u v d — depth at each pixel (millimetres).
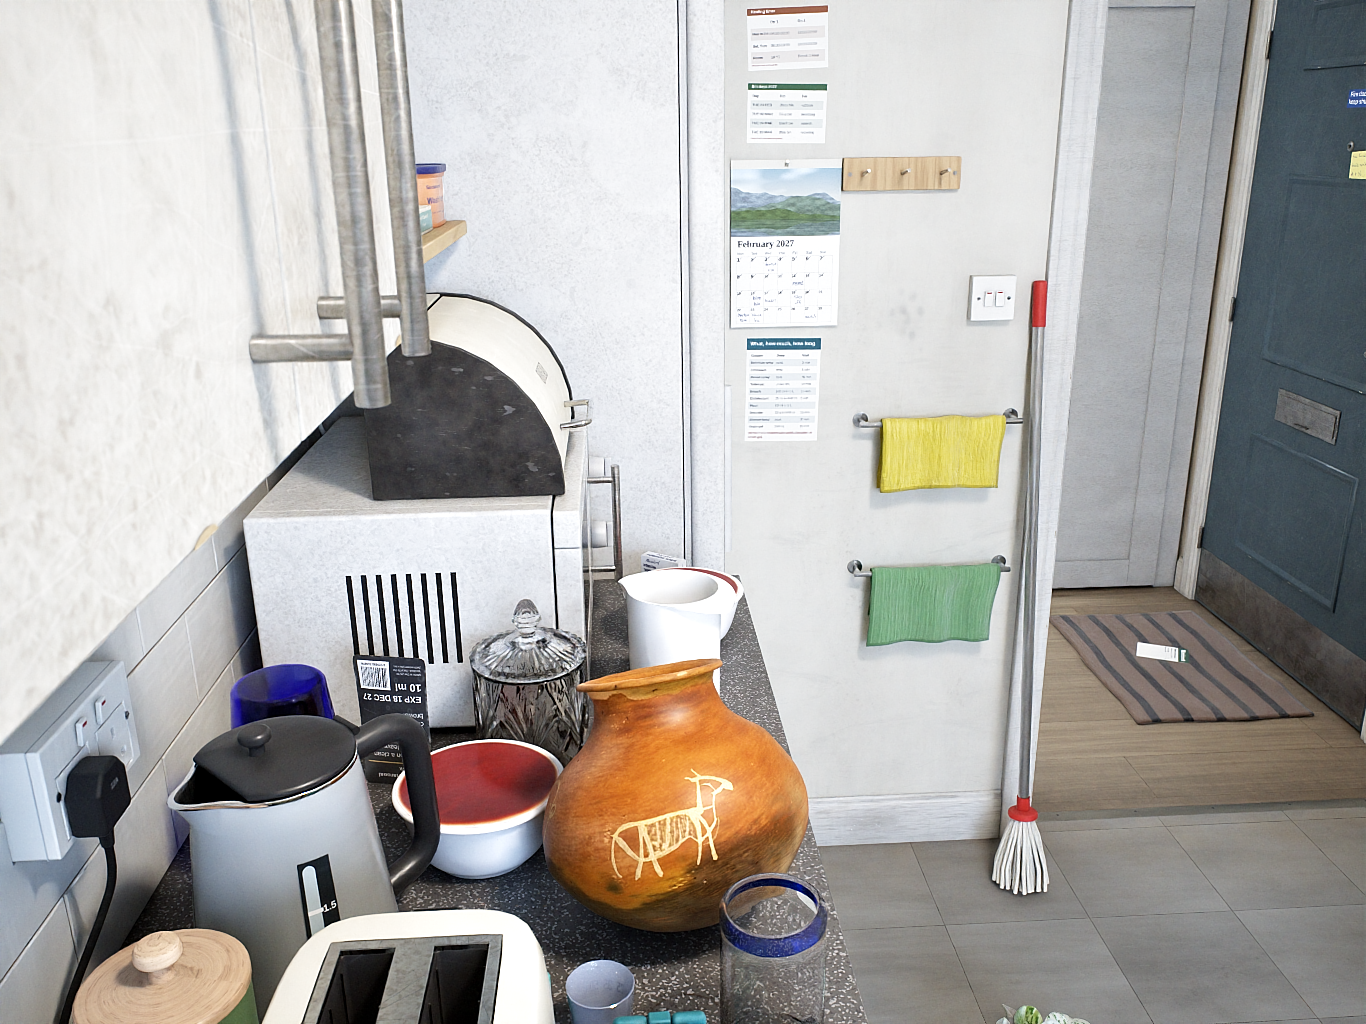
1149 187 3613
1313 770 2900
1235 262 3592
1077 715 3184
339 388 501
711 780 893
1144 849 2593
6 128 232
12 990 800
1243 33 3487
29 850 803
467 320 1393
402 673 1163
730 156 2146
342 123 358
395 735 921
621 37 1533
